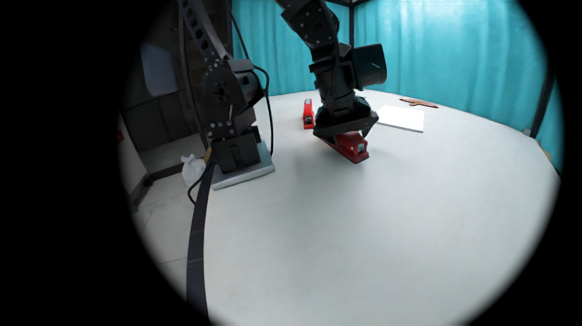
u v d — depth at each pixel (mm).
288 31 1050
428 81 926
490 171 233
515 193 160
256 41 937
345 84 220
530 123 406
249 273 100
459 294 69
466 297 63
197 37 151
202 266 89
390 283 99
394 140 385
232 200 190
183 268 400
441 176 241
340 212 186
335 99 228
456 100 796
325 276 110
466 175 235
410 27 884
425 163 284
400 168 273
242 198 197
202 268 87
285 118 574
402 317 66
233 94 183
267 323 59
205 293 64
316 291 95
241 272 98
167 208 741
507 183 189
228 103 187
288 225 164
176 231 599
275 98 1070
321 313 75
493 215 140
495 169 236
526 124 429
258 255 121
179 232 604
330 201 204
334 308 80
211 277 81
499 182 197
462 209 166
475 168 251
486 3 389
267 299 80
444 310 61
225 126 202
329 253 134
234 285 83
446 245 124
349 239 150
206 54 162
